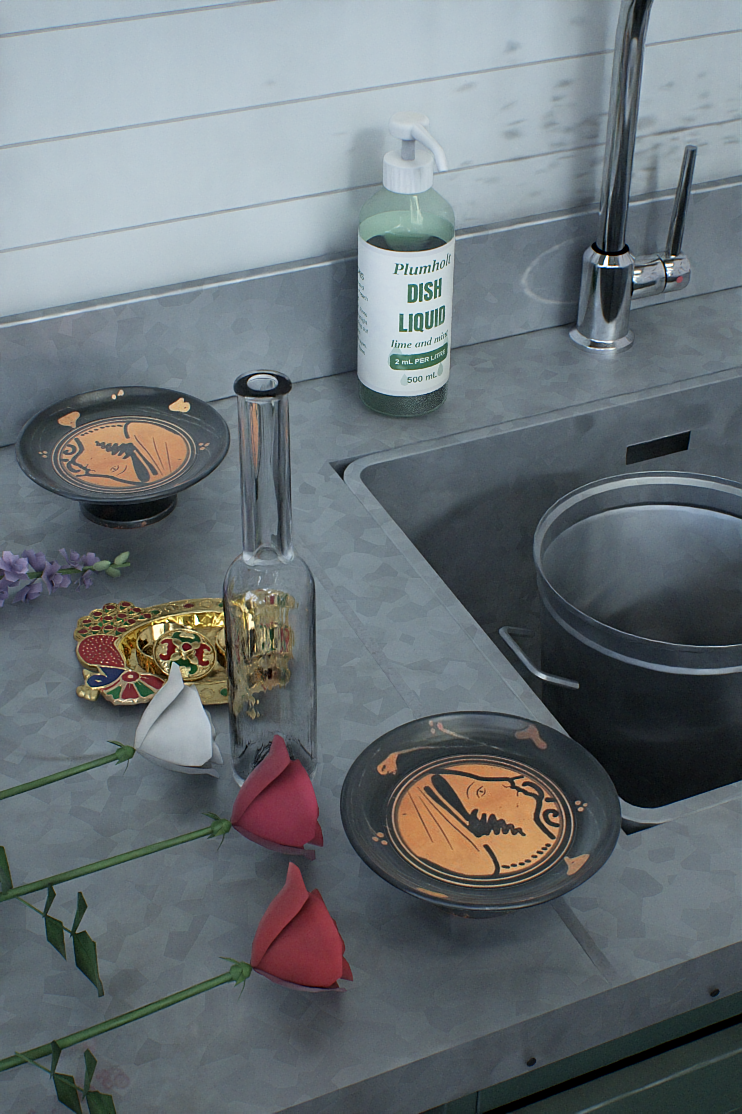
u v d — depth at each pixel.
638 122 1.392
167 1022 0.867
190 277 1.299
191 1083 0.838
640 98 1.380
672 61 1.374
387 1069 0.843
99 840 0.969
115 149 1.218
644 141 1.405
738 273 1.508
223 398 1.358
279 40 1.225
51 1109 0.825
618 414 1.361
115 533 1.209
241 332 1.329
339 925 0.920
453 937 0.914
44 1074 0.841
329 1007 0.876
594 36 1.332
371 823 0.922
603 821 0.919
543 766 0.960
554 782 0.951
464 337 1.421
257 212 1.292
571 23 1.317
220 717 1.053
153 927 0.918
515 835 0.917
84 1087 0.778
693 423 1.400
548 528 1.198
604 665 1.123
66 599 1.147
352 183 1.313
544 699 1.221
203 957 0.901
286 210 1.302
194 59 1.207
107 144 1.214
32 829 0.975
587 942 0.912
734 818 0.987
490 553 1.382
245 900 0.934
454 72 1.298
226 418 1.333
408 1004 0.878
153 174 1.241
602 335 1.415
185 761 0.976
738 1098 1.024
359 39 1.251
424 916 0.926
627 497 1.245
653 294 1.421
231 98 1.234
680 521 1.257
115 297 1.277
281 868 0.953
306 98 1.259
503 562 1.393
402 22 1.258
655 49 1.361
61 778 0.974
